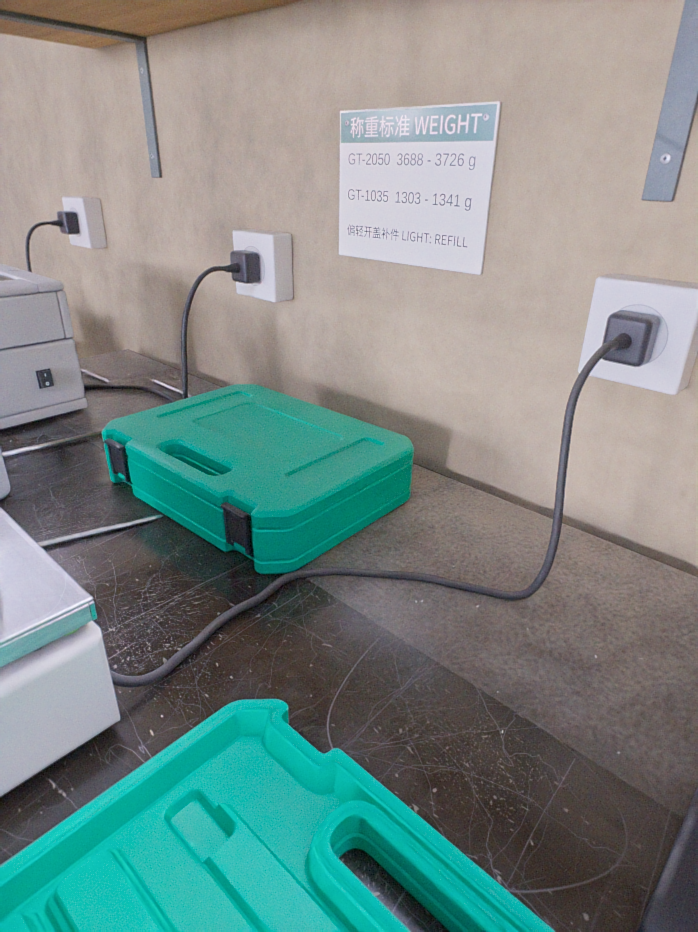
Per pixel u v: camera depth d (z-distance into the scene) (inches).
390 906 11.01
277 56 26.84
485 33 20.34
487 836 12.23
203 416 25.98
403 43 22.50
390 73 23.27
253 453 22.68
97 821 11.23
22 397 30.02
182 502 21.75
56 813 12.44
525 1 19.18
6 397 29.46
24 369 29.66
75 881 10.33
